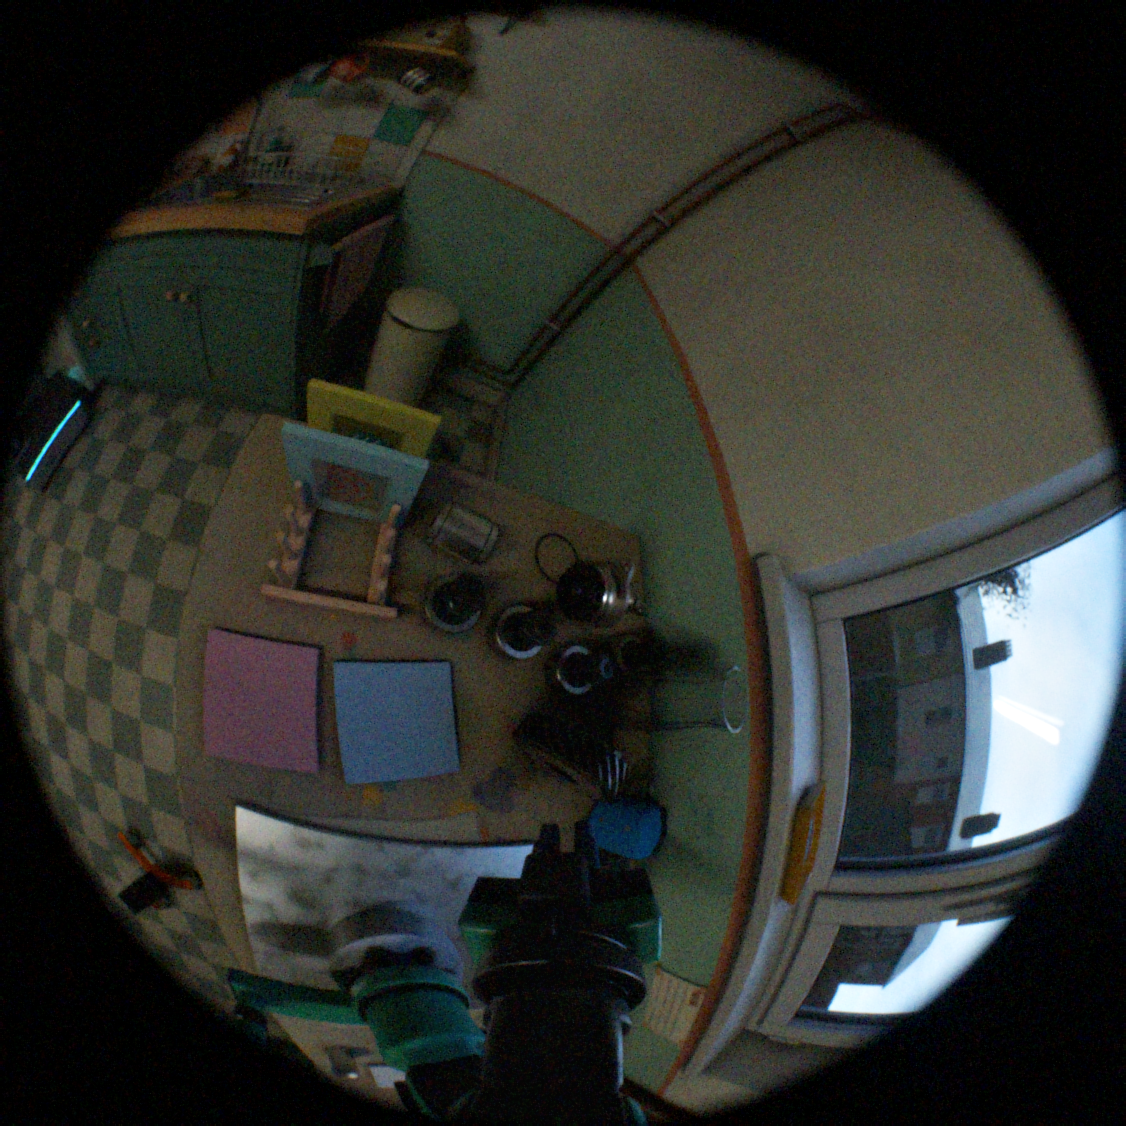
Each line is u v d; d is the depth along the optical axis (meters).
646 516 0.584
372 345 1.116
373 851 0.191
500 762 0.313
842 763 0.317
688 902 0.291
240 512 0.211
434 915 0.188
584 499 0.764
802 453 0.346
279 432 0.248
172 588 0.532
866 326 0.237
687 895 0.299
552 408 1.043
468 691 0.319
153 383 0.407
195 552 0.617
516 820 0.298
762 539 0.387
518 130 0.317
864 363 0.254
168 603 0.512
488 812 0.284
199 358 0.435
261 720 0.177
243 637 0.187
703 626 0.440
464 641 0.333
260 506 0.226
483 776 0.296
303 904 0.118
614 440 0.712
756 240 0.389
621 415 0.708
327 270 0.447
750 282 0.417
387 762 0.237
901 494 0.226
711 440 0.484
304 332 0.590
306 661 0.221
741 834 0.288
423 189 0.487
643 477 0.610
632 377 0.700
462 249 0.767
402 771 0.242
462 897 0.216
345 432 0.225
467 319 1.090
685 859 0.333
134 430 0.391
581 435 0.840
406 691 0.272
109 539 0.325
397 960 0.109
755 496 0.405
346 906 0.144
